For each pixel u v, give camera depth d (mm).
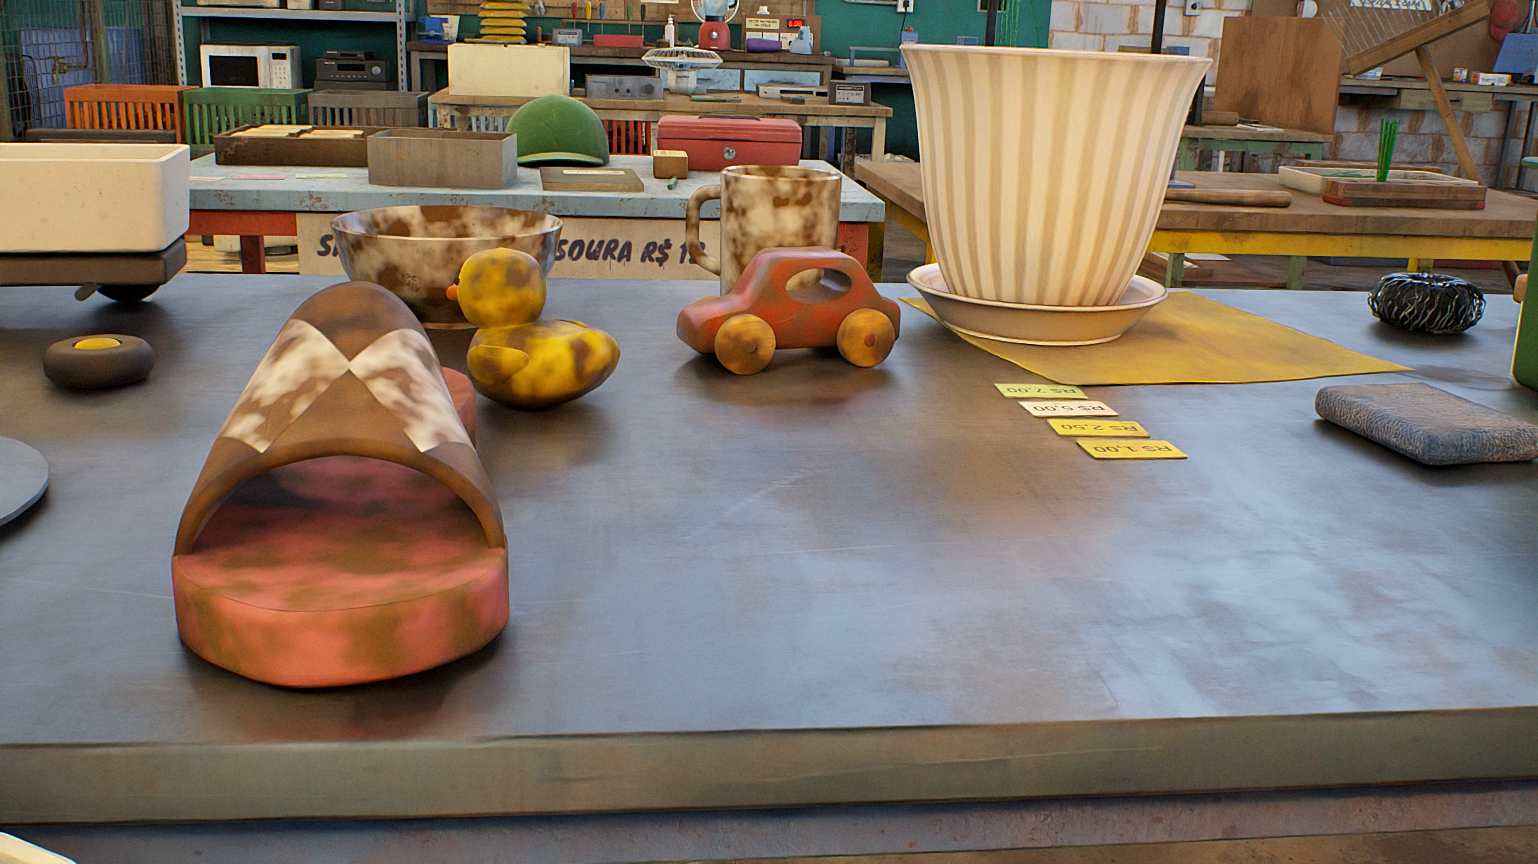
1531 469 627
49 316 810
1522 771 403
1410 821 428
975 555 499
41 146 812
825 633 431
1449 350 867
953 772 380
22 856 140
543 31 7562
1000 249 806
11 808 350
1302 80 4621
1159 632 441
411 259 768
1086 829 415
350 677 371
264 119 5531
